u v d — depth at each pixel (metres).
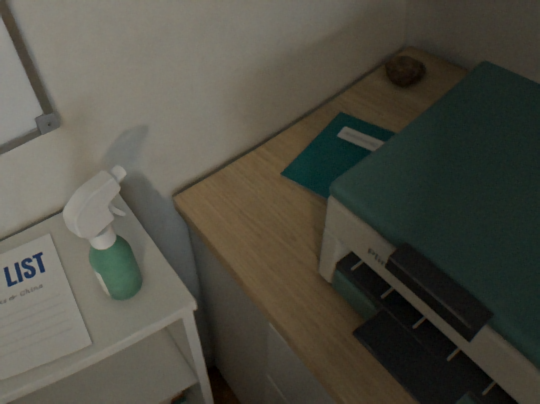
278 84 0.792
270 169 0.757
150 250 0.602
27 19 0.592
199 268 0.907
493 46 0.657
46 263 0.642
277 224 0.659
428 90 0.741
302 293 0.547
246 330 0.757
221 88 0.748
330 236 0.487
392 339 0.388
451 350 0.344
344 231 0.454
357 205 0.418
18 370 0.506
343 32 0.797
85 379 0.733
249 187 0.743
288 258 0.602
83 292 0.581
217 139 0.798
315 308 0.521
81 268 0.617
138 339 0.509
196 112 0.753
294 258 0.597
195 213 0.742
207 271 0.854
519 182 0.337
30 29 0.599
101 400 0.688
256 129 0.823
